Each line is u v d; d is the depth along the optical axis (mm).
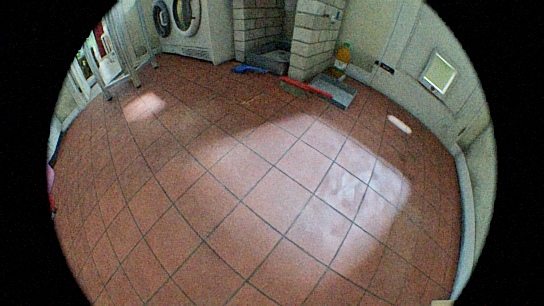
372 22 541
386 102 807
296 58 684
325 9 463
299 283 317
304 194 446
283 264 343
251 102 656
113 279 232
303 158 512
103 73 1372
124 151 486
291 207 424
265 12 700
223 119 591
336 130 598
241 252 353
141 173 442
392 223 401
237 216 401
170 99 672
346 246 368
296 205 427
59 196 290
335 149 543
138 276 268
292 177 473
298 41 605
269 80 777
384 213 420
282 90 726
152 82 806
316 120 619
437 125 650
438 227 378
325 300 291
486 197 234
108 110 662
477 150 378
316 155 522
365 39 662
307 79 811
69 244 208
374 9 462
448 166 572
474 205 318
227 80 766
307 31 534
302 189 454
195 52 924
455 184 502
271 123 590
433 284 255
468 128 434
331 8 484
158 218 372
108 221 329
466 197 402
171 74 850
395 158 549
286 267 339
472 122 385
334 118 638
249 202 424
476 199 314
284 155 514
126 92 770
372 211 423
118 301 196
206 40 765
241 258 344
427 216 408
